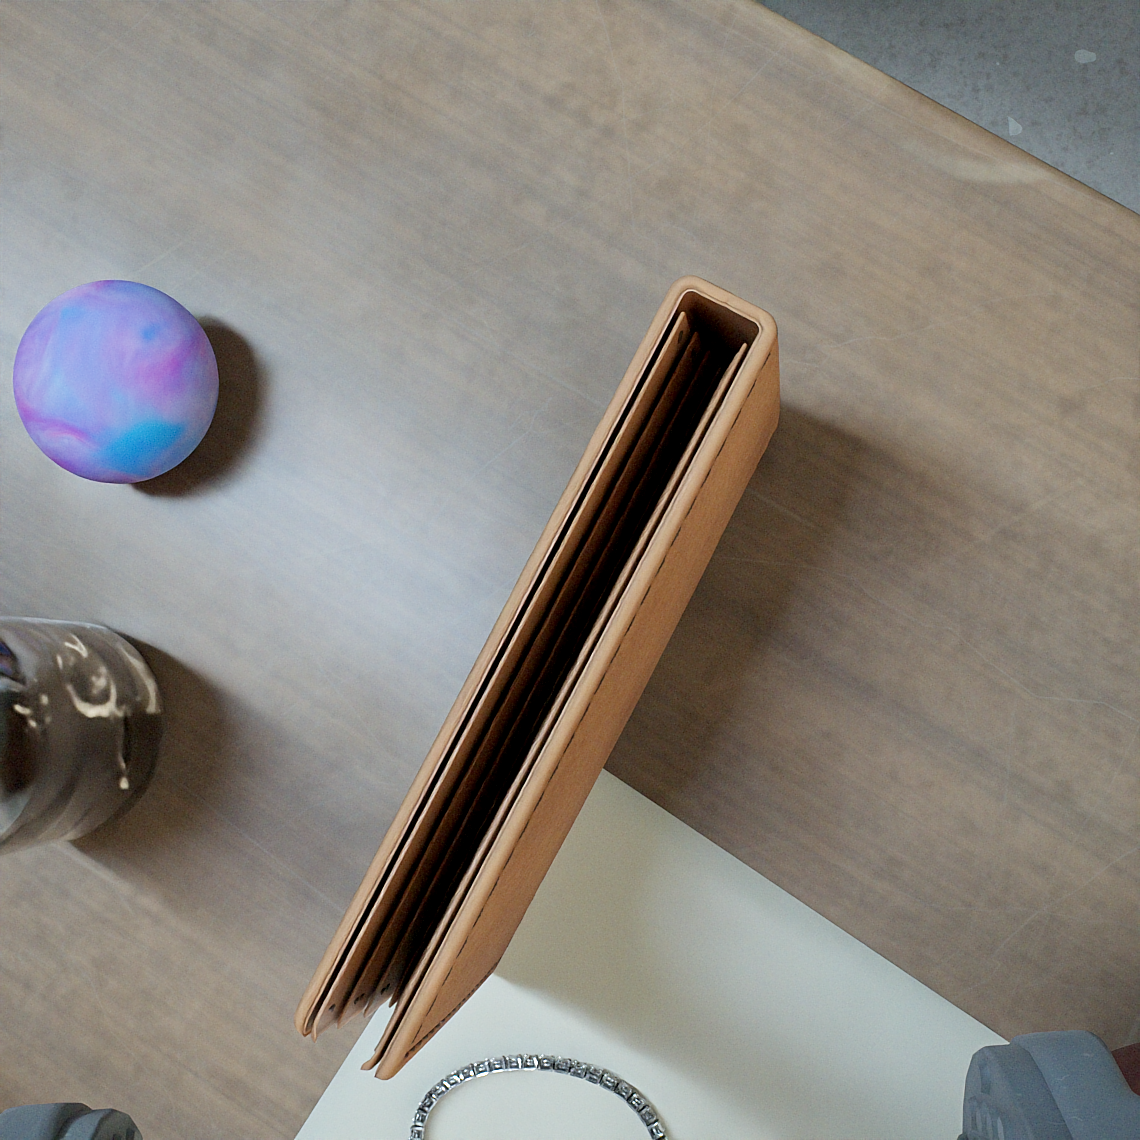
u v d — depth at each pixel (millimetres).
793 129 343
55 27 361
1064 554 333
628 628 251
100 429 322
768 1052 335
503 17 350
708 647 340
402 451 349
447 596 346
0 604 357
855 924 335
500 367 347
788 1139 334
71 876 353
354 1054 344
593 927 340
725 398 248
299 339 352
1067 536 333
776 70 344
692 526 260
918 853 334
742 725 339
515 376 347
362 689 348
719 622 340
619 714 284
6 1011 353
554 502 345
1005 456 335
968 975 332
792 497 340
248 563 351
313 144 354
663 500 248
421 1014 248
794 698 338
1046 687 332
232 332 354
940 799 334
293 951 347
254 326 353
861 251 340
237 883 349
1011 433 335
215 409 340
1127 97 1241
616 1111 338
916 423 338
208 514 353
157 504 354
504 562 345
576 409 345
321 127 354
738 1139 335
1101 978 329
